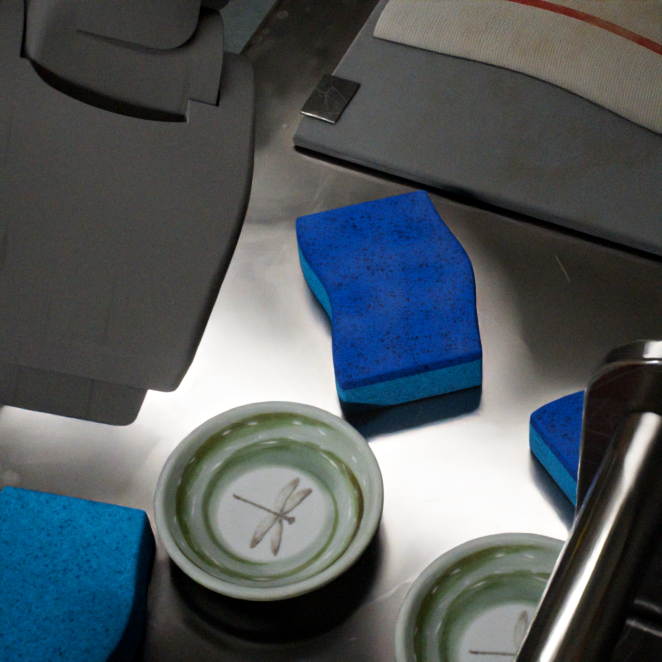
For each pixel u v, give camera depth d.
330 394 0.782
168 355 0.480
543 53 0.890
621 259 0.817
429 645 0.690
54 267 0.473
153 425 0.778
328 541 0.724
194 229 0.489
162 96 0.509
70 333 0.471
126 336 0.476
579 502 0.187
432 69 0.891
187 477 0.742
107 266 0.478
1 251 0.468
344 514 0.731
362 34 0.910
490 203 0.840
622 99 0.866
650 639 0.195
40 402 0.532
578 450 0.722
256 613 0.717
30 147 0.480
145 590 0.719
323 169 0.865
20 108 0.485
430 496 0.745
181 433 0.774
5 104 0.484
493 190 0.838
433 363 0.757
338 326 0.771
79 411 0.536
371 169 0.863
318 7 0.937
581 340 0.790
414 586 0.693
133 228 0.482
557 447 0.725
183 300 0.483
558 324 0.797
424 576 0.696
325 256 0.796
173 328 0.481
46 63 0.498
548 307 0.803
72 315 0.472
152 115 0.509
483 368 0.785
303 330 0.805
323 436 0.749
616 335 0.791
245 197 0.499
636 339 0.788
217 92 0.514
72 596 0.697
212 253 0.489
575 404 0.737
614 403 0.170
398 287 0.782
